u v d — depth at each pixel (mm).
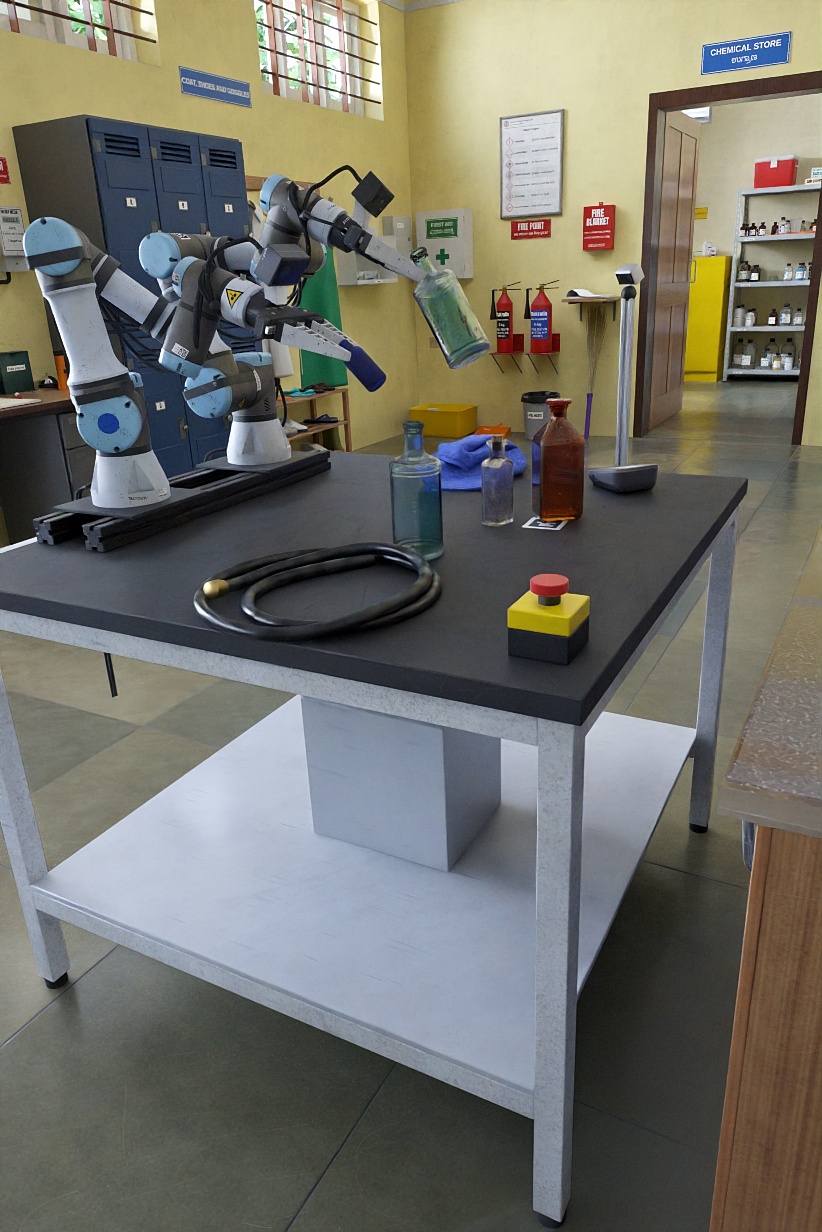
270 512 1547
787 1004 484
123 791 2145
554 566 1200
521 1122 1267
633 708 2436
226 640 1027
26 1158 1247
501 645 954
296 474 1768
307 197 1393
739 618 3016
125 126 3579
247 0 4712
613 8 5435
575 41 5597
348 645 972
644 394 6163
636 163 5665
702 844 1854
